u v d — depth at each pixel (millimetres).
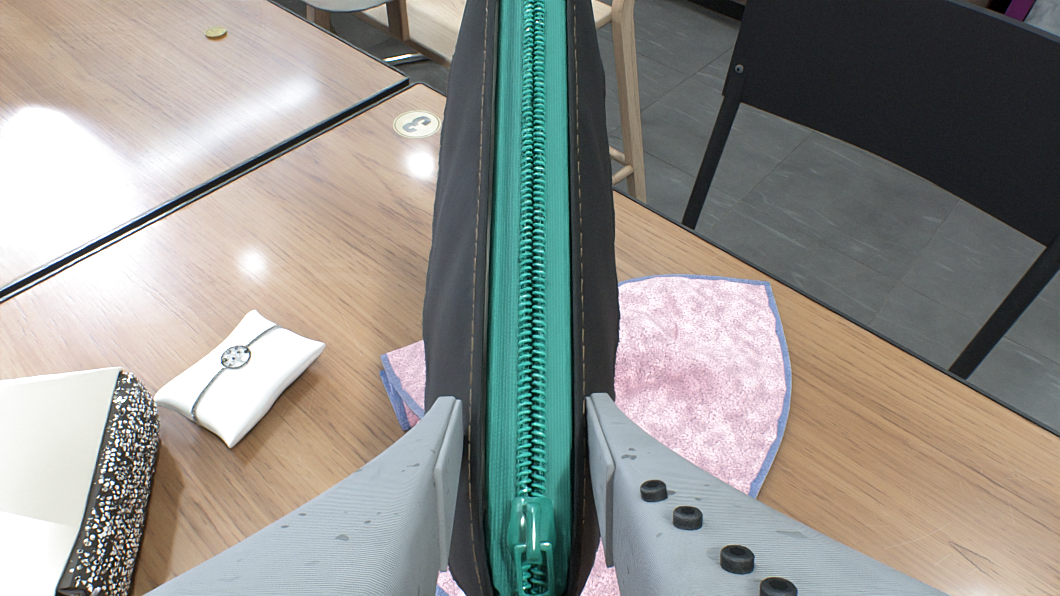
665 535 78
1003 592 363
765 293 492
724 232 1636
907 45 682
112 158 572
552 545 114
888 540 380
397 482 93
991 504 396
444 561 104
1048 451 420
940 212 1710
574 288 137
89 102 623
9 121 601
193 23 721
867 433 424
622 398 428
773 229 1648
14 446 338
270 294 481
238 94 639
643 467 97
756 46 773
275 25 724
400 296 484
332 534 79
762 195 1730
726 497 86
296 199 547
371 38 2169
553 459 124
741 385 424
